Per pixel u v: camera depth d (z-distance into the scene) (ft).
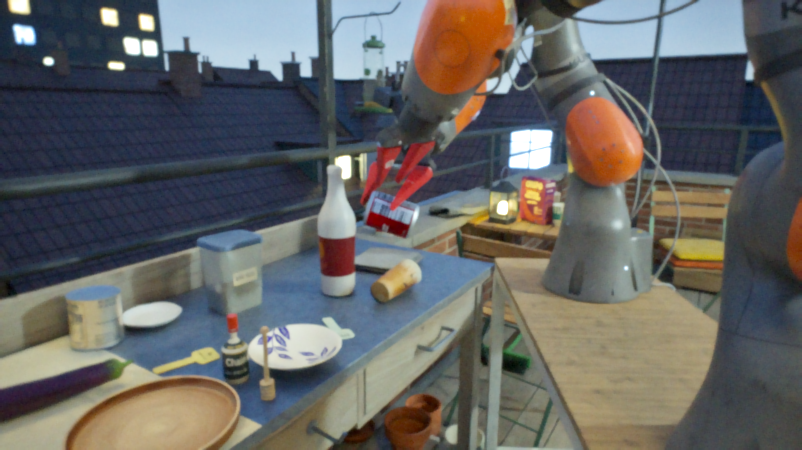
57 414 2.235
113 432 2.077
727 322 2.029
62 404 2.307
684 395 2.753
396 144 2.541
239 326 3.114
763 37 1.665
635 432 2.439
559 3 2.003
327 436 2.538
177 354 2.769
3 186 3.179
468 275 4.058
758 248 1.877
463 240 6.331
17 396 2.163
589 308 3.897
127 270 3.260
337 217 3.439
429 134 2.539
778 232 1.739
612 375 2.943
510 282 4.445
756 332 1.914
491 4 1.989
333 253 3.491
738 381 1.930
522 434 6.607
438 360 7.904
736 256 2.024
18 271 3.338
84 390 2.334
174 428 2.101
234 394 2.261
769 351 1.860
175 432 2.076
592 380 2.888
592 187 4.173
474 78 2.218
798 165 1.633
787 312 1.894
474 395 4.574
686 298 11.271
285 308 3.387
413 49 2.285
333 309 3.375
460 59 2.126
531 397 7.484
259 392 2.412
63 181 3.457
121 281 3.237
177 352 2.790
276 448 2.393
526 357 8.173
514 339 9.242
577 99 3.780
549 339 3.381
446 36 2.082
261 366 2.647
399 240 6.287
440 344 3.504
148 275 3.388
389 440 4.517
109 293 2.868
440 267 4.250
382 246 4.855
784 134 1.686
